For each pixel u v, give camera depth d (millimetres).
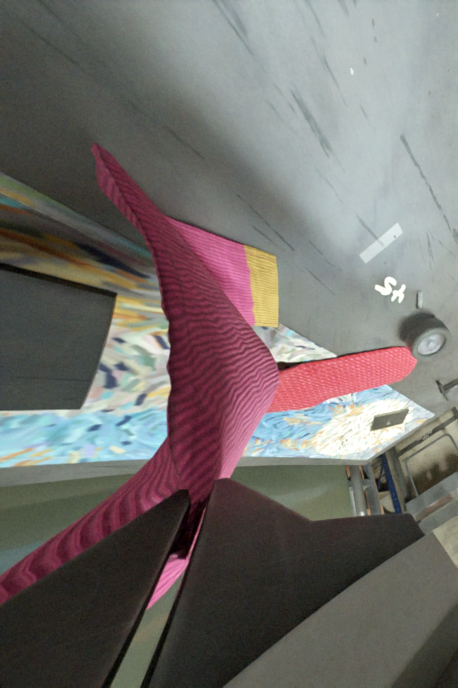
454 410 2413
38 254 147
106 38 117
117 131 128
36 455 231
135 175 136
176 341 74
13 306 154
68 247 147
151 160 135
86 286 157
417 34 140
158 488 71
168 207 145
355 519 53
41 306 156
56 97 122
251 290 183
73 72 119
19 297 152
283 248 174
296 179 152
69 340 171
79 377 188
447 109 161
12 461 229
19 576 64
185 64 123
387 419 447
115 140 129
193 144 134
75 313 162
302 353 247
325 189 160
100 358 185
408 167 171
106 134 128
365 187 168
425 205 192
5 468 233
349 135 149
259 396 106
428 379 413
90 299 158
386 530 50
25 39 115
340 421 387
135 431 245
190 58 122
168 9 116
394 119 153
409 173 173
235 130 135
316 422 359
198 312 88
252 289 183
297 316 216
